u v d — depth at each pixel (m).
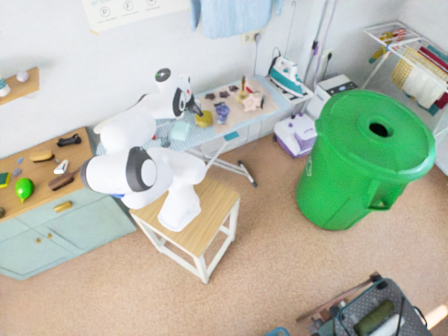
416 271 1.704
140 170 0.600
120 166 0.604
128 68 1.308
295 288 1.677
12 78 1.015
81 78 1.220
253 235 1.894
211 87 1.687
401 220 1.940
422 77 1.625
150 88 1.469
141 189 0.619
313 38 1.770
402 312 1.051
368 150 1.261
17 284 1.663
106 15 1.053
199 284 1.700
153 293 1.665
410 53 1.695
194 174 0.912
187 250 1.119
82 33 1.062
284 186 2.133
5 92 0.943
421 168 1.195
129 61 1.280
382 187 1.264
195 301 1.638
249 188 2.124
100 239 1.698
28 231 1.263
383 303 1.114
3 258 1.331
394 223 1.927
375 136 1.297
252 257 1.801
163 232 1.167
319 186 1.604
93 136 1.529
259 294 1.660
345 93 1.516
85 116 1.396
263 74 1.824
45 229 1.322
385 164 1.211
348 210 1.579
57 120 1.324
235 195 1.274
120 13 1.076
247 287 1.687
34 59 1.034
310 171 1.671
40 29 0.956
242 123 1.342
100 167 0.619
